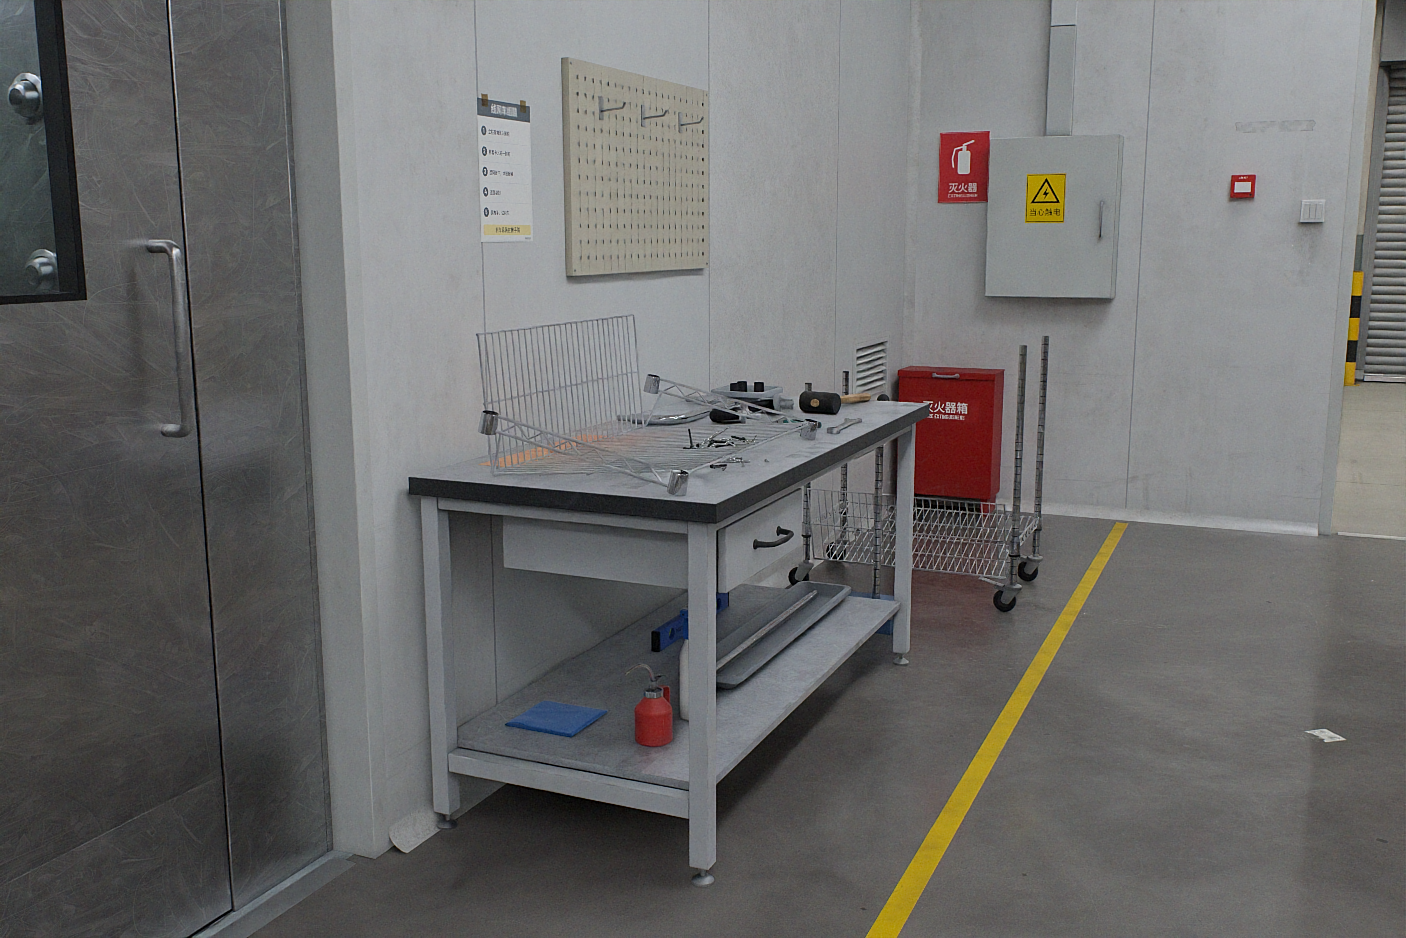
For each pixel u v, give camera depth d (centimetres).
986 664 371.7
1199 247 531.8
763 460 271.4
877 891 243.6
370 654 250.8
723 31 382.5
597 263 318.6
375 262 244.3
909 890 243.8
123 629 209.2
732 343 405.5
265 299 232.6
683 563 246.0
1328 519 528.3
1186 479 548.7
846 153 494.8
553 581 313.9
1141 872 250.5
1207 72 520.0
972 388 557.6
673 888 244.9
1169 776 294.7
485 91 273.2
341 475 244.3
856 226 512.6
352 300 238.6
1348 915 234.5
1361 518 560.0
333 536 247.5
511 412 291.4
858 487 540.1
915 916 234.6
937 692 349.2
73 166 194.6
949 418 563.8
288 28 232.6
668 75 351.4
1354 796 284.0
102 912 209.3
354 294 239.0
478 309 276.6
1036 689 351.2
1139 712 334.1
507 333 287.6
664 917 234.5
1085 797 283.9
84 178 196.4
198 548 222.7
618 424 323.4
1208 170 525.7
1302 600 435.4
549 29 294.6
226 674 230.3
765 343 431.4
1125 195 540.3
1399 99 1032.7
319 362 242.0
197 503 221.8
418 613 264.6
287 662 244.6
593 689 297.8
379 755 255.6
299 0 230.6
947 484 569.0
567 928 230.9
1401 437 780.7
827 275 484.5
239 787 235.3
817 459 276.5
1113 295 542.0
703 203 373.4
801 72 444.3
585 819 274.0
